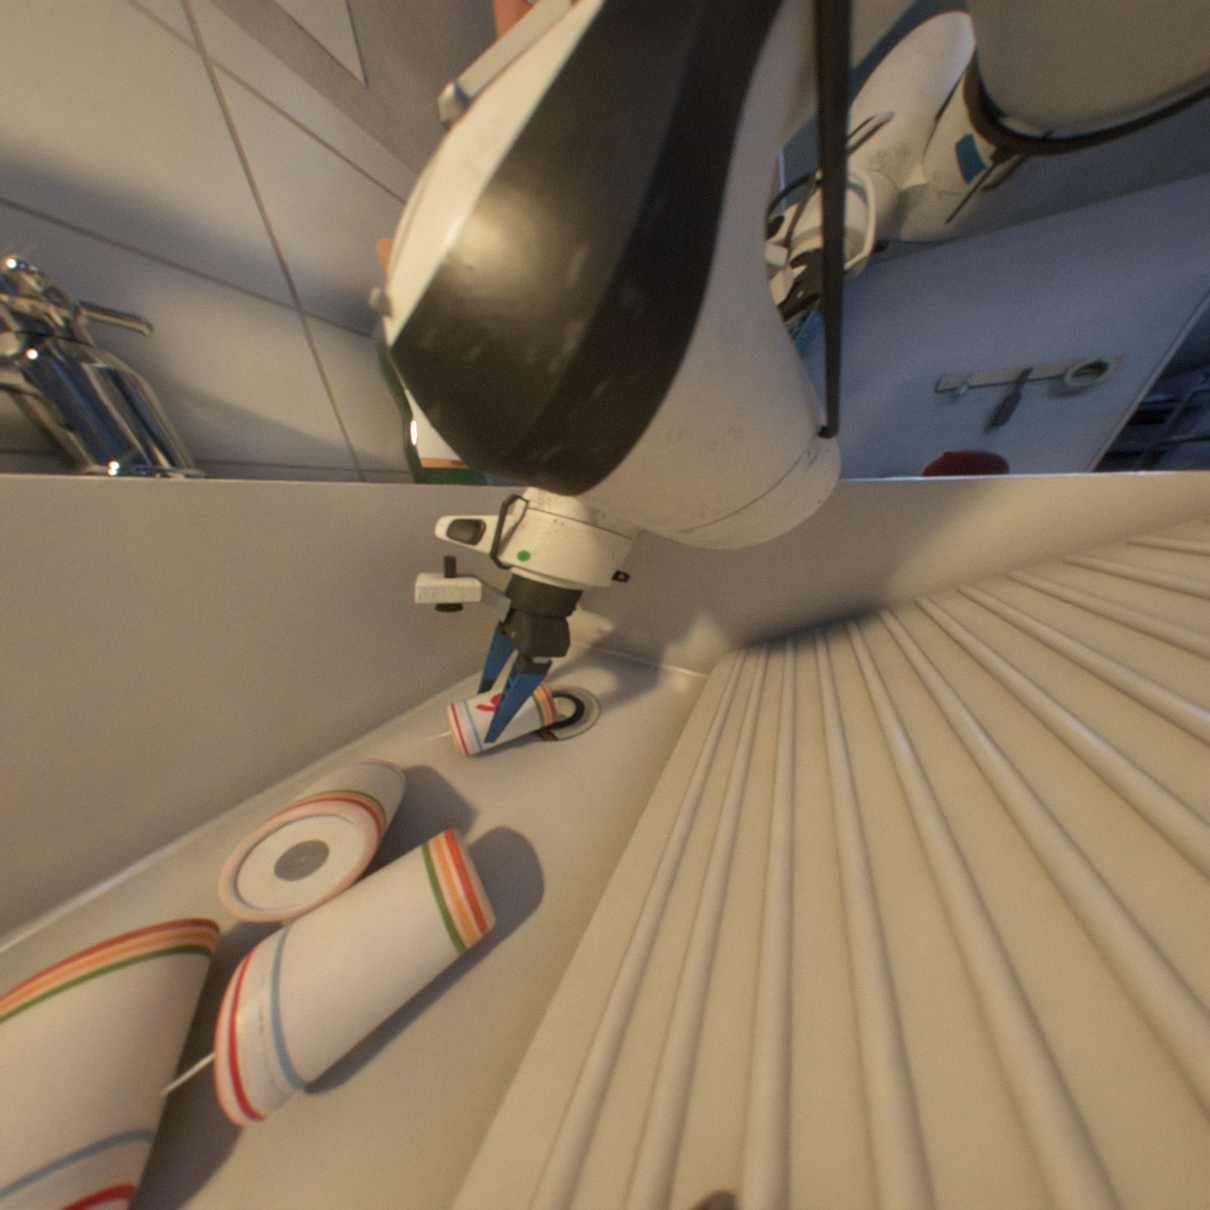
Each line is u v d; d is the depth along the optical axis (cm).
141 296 18.8
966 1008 6.4
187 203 19.3
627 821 19.6
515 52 24.5
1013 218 107.4
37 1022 9.7
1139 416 266.1
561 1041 9.3
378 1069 11.2
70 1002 10.2
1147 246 101.1
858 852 9.7
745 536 14.4
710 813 14.3
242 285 21.8
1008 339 121.0
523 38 23.9
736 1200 5.7
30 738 13.9
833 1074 6.5
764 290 7.0
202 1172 9.5
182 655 17.0
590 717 28.7
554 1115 8.0
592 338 5.4
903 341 133.5
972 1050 6.0
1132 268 103.8
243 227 21.2
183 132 18.7
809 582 26.0
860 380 144.5
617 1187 6.5
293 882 13.0
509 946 14.2
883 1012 6.7
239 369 22.5
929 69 24.5
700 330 6.3
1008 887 7.6
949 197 27.3
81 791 15.3
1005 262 114.2
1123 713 9.8
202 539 16.7
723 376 7.2
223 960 13.9
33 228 15.9
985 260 116.0
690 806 15.0
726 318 6.5
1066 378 115.6
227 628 18.2
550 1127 7.8
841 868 9.5
